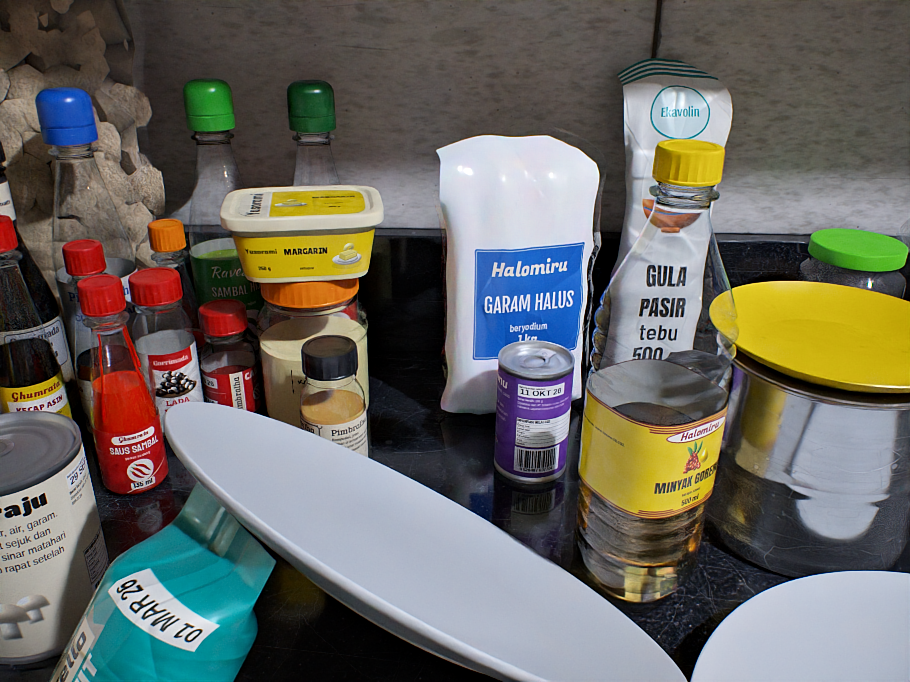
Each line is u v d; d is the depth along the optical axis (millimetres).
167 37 653
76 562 412
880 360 469
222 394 615
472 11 642
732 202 708
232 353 648
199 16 645
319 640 431
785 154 689
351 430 532
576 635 399
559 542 507
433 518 486
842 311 523
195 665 259
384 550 378
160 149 692
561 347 563
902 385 441
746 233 721
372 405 660
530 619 394
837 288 533
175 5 642
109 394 512
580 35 650
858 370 457
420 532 456
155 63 661
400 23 647
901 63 656
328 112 614
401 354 746
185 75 665
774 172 696
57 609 410
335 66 661
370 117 679
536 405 535
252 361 645
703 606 458
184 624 257
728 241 701
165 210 716
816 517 456
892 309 512
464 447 604
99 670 257
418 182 703
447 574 396
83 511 412
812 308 528
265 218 530
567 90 668
